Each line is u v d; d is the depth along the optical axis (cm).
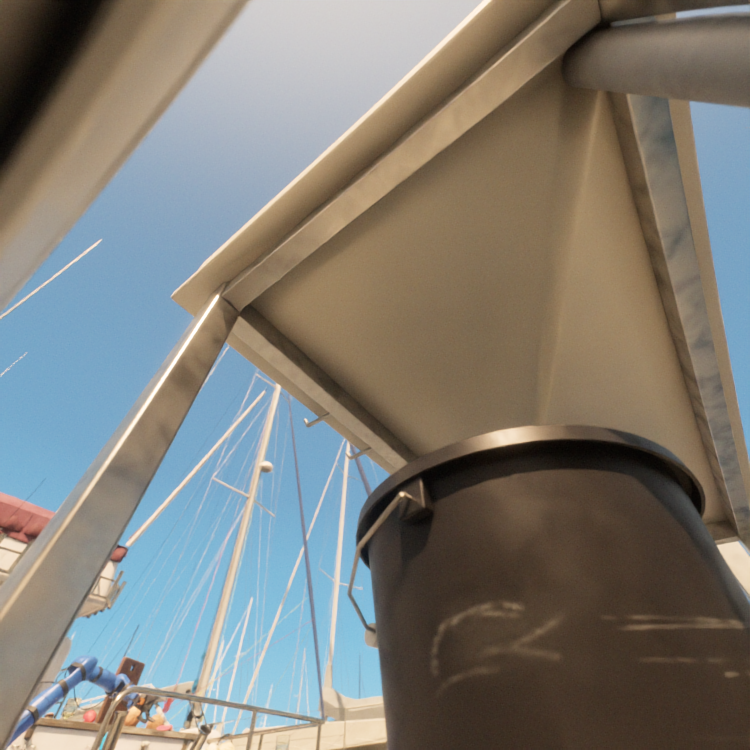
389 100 37.7
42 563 22.7
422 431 71.0
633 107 35.0
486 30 34.4
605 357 59.3
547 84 36.9
